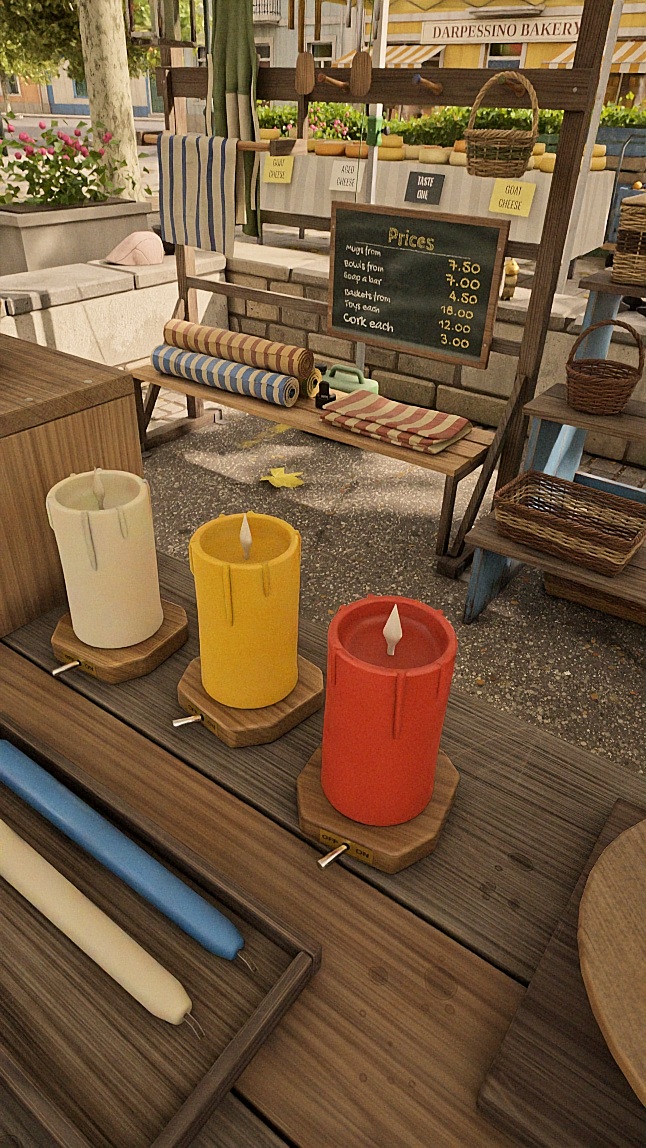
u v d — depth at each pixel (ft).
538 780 1.560
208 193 7.142
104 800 1.402
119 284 9.859
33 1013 1.119
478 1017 1.153
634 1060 0.915
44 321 9.157
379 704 1.197
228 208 7.087
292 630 1.579
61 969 1.177
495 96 5.681
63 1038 1.091
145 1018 1.118
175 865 1.330
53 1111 0.968
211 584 1.457
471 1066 1.094
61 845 1.371
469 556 6.838
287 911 1.295
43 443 1.809
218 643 1.534
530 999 1.119
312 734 1.655
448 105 5.916
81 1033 1.097
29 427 1.762
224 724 1.587
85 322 9.653
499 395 9.697
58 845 1.370
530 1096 1.010
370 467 8.739
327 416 6.964
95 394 1.886
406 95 6.078
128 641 1.784
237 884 1.256
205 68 7.094
